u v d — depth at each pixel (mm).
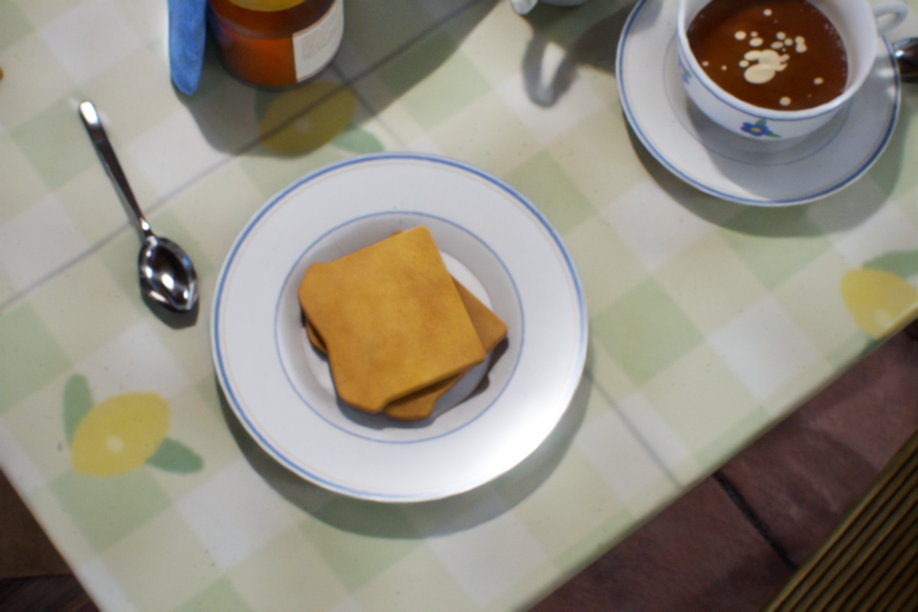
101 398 950
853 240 995
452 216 975
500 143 1008
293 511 933
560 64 1026
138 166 997
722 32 995
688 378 965
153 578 919
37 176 993
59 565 1234
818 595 1255
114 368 956
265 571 922
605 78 1024
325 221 971
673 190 1002
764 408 960
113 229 983
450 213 975
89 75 1015
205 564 922
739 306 980
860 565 1266
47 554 1237
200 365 958
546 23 1035
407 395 938
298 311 962
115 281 973
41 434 943
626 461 948
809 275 987
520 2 968
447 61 1025
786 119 940
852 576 1262
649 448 951
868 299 983
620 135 1012
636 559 1715
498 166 1003
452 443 931
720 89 941
